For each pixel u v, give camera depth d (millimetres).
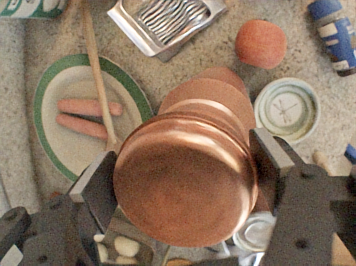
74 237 52
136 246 448
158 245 469
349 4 214
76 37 332
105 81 334
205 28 283
